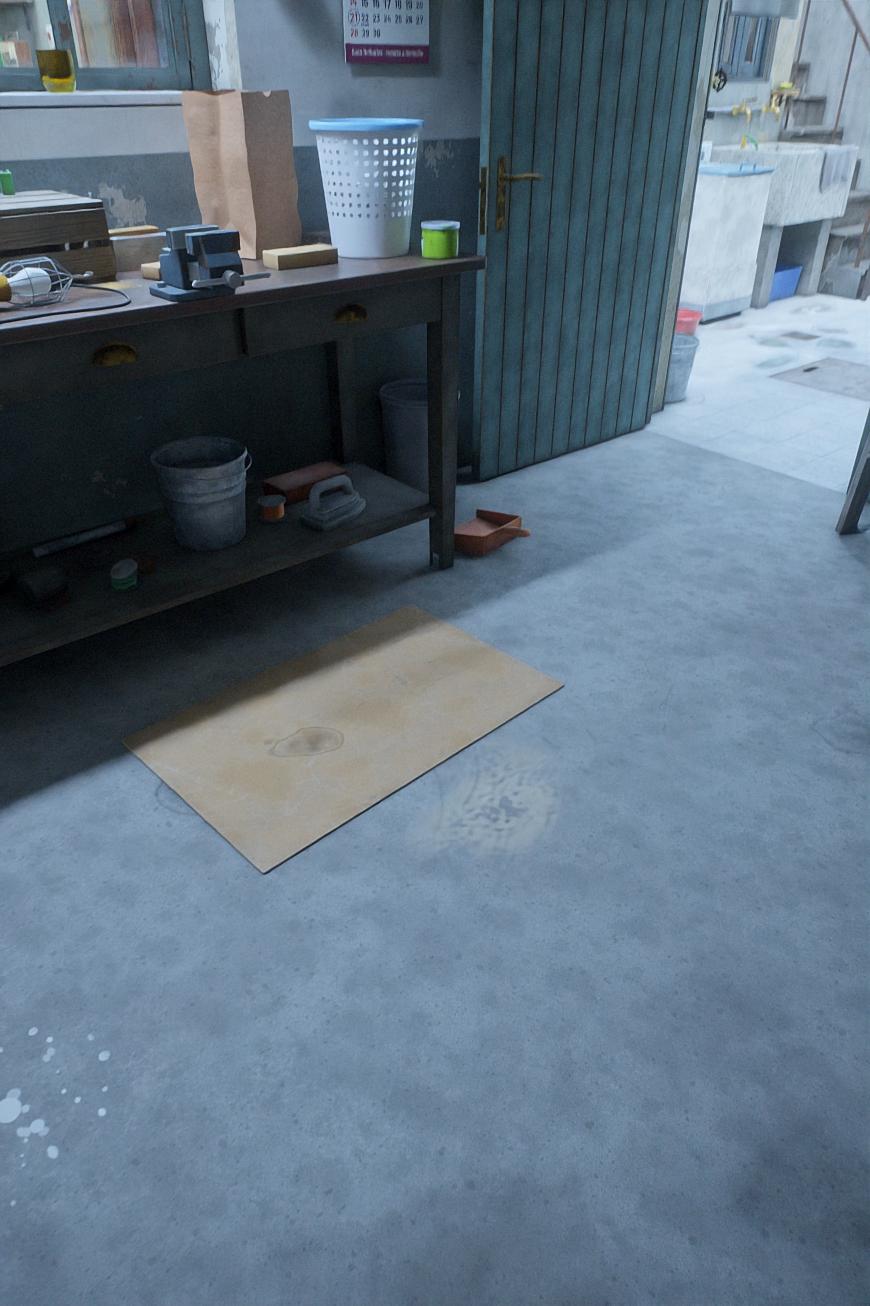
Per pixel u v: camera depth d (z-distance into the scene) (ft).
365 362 9.641
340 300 6.868
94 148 7.105
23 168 6.846
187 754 6.468
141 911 5.277
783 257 20.030
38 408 7.664
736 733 6.710
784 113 20.022
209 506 7.564
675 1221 3.850
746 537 9.564
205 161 7.010
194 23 7.652
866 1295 3.616
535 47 8.721
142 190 7.461
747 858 5.637
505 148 8.997
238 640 7.813
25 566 7.568
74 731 6.727
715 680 7.299
